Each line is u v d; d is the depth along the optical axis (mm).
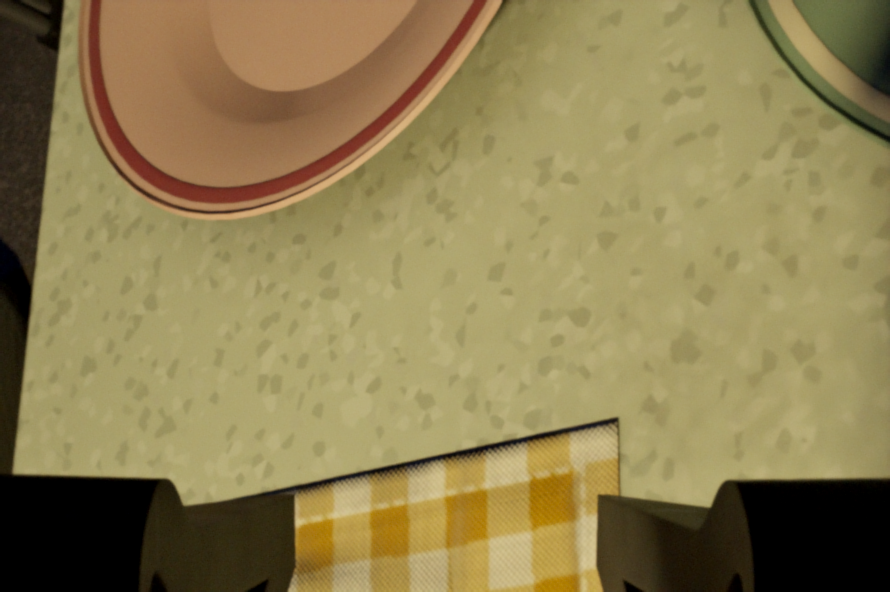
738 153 366
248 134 452
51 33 1893
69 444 481
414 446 400
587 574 358
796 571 163
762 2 351
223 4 486
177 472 449
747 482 169
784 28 345
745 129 367
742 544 166
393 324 415
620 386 368
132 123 478
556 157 398
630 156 384
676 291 366
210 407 448
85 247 503
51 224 517
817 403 337
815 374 339
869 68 331
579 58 403
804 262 348
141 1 498
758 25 349
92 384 482
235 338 450
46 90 1942
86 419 479
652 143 381
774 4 348
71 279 503
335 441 416
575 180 392
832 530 164
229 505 217
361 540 401
